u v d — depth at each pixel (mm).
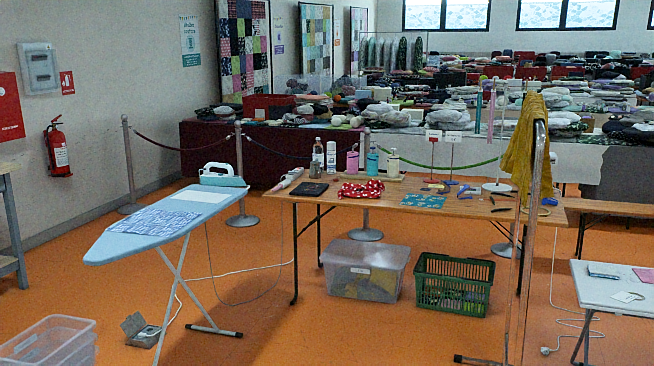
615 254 4514
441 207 3287
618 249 4612
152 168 6211
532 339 3317
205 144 6067
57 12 4763
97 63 5260
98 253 2359
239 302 3760
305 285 3996
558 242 4757
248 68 7945
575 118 5116
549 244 4715
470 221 5259
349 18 13261
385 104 5539
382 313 3609
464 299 3547
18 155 4496
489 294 3857
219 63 7126
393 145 5426
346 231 5021
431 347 3234
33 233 4704
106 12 5325
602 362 3101
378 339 3315
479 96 3534
